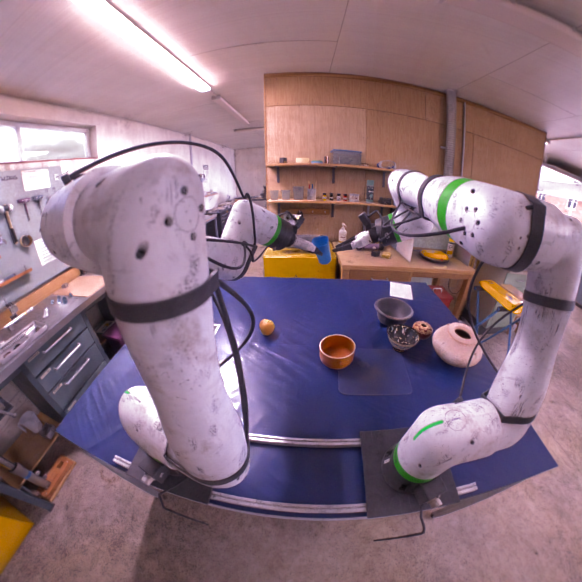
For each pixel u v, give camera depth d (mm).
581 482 498
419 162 1698
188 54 958
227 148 5646
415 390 667
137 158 2261
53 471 732
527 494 595
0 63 387
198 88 1489
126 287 143
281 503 373
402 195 531
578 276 184
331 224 2077
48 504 564
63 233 142
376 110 1530
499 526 524
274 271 1827
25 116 755
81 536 516
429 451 288
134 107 1612
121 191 120
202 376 209
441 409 332
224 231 598
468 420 289
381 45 876
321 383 741
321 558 611
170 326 167
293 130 1690
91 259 169
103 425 512
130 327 157
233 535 718
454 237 310
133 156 2175
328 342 876
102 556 472
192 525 737
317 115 1606
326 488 416
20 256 958
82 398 583
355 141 1690
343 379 747
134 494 821
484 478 334
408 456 338
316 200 1826
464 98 1281
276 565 587
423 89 1337
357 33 795
